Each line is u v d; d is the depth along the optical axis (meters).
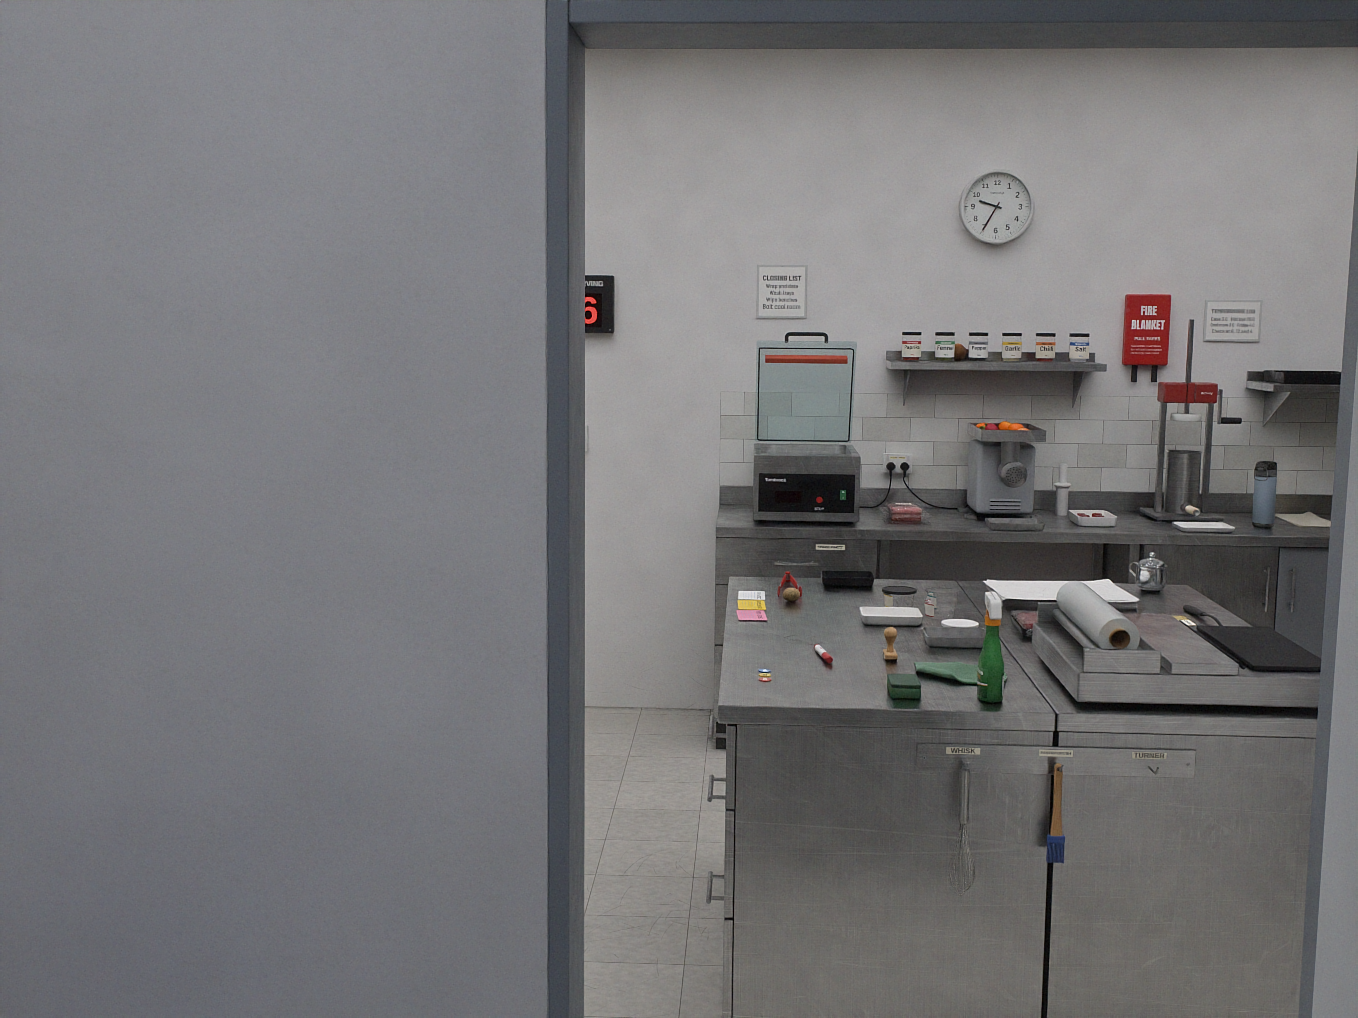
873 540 5.581
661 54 5.997
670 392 6.178
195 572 1.681
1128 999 3.100
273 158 1.615
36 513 1.681
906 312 6.086
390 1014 1.741
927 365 5.891
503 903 1.716
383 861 1.716
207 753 1.709
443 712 1.689
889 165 6.011
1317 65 5.879
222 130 1.613
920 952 3.108
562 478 1.642
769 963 3.128
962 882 3.084
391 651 1.682
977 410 6.123
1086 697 3.069
